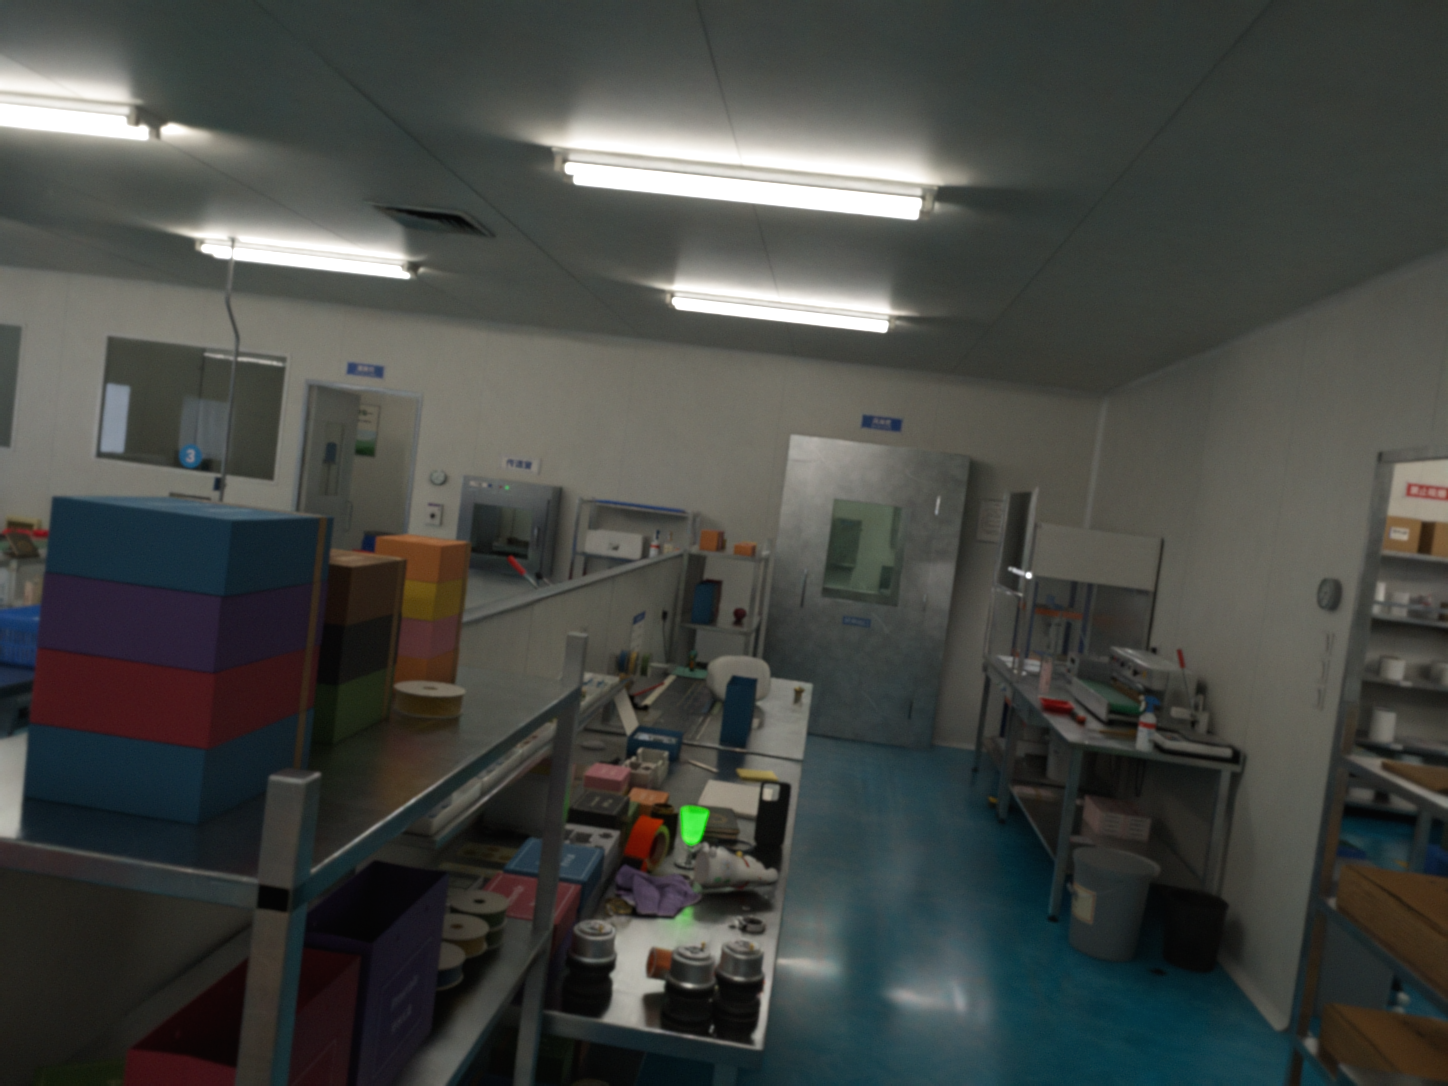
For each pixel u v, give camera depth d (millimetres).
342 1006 1144
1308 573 4418
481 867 2542
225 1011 1106
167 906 1493
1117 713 5801
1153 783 6011
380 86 3379
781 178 3730
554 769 1808
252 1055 863
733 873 2555
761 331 7430
